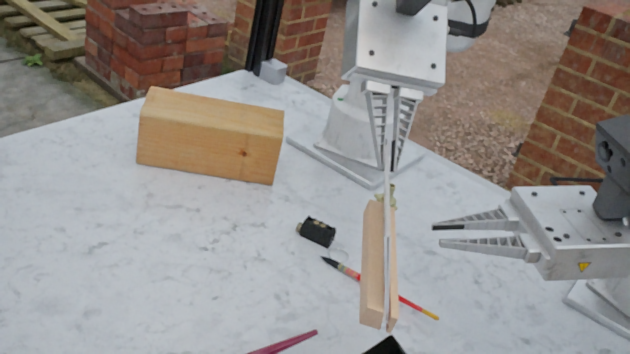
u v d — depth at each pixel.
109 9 2.655
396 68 0.633
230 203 0.914
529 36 5.021
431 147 3.017
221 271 0.789
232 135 0.923
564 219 0.609
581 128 2.291
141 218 0.843
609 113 2.217
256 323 0.728
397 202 1.011
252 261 0.817
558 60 4.630
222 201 0.914
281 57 3.066
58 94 2.691
